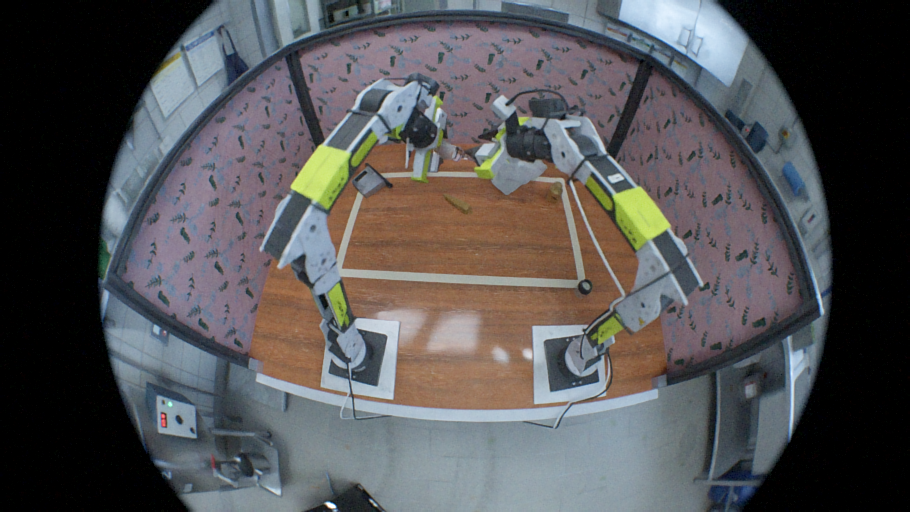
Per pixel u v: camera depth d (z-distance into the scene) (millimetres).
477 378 654
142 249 208
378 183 914
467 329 716
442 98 882
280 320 702
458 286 774
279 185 796
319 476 984
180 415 396
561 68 722
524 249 836
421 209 903
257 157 633
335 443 1104
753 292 321
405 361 670
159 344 590
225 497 651
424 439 1159
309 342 677
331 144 319
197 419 536
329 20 1681
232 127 465
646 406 1199
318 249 333
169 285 311
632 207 301
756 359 858
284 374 624
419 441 1153
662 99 591
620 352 680
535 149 428
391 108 325
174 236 325
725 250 433
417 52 698
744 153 287
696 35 484
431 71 774
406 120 391
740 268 374
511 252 830
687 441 1020
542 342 691
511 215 898
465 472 1076
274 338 672
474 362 674
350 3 1864
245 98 471
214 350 444
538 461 1098
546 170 1016
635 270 810
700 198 523
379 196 932
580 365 550
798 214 550
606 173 331
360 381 616
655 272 280
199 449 415
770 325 246
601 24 869
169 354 663
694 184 541
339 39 597
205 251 456
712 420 1050
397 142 1072
